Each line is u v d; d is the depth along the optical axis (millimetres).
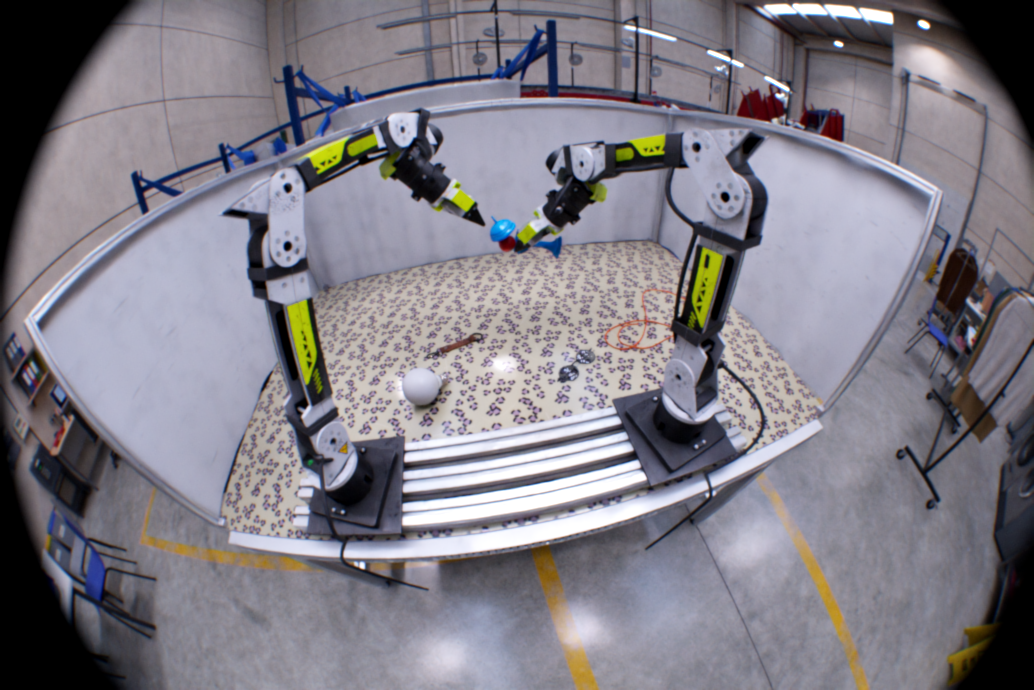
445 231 1078
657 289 935
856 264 404
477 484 458
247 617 650
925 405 1263
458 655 766
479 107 792
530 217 1108
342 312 923
